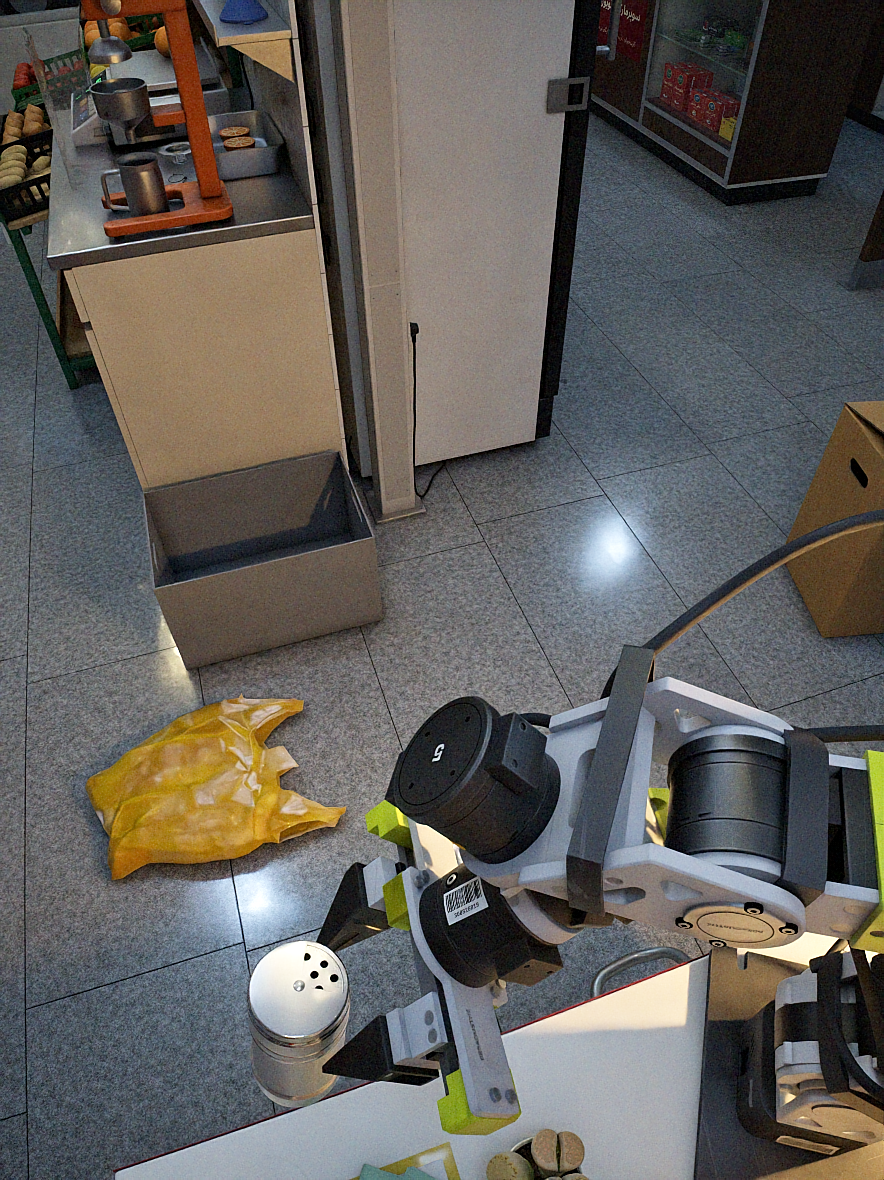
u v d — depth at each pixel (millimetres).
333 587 1882
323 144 1706
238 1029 1395
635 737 312
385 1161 532
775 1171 517
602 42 4356
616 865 273
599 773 292
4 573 2155
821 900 276
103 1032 1389
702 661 1940
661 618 2034
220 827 1570
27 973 1456
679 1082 563
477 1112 323
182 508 1986
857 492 1785
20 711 1852
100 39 1367
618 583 2116
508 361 2226
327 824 1636
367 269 1741
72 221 1621
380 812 435
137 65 1973
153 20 2691
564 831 309
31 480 2422
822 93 3494
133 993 1434
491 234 1934
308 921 1525
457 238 1914
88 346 2723
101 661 1951
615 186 3942
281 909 1541
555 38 1652
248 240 1617
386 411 2031
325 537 2216
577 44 1676
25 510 2329
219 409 1877
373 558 1855
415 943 386
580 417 2616
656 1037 584
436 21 1559
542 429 2451
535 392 2337
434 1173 527
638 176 4034
